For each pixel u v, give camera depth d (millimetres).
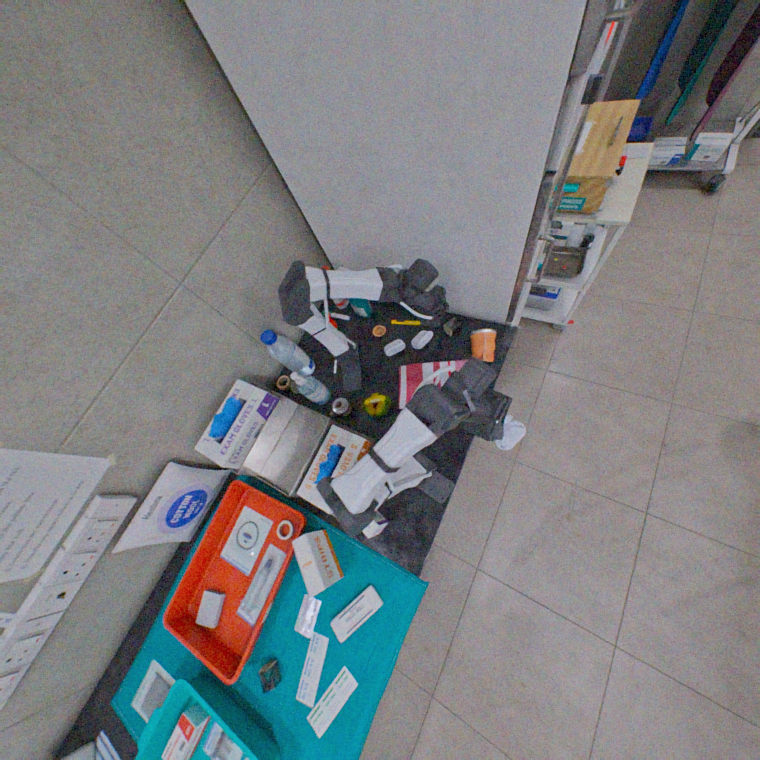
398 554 769
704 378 1429
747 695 1043
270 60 518
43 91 442
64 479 627
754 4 1434
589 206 1022
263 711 723
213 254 743
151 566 896
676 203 1804
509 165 505
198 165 649
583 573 1289
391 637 703
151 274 641
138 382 691
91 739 812
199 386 833
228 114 667
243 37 503
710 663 1094
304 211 849
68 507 651
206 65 602
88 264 548
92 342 592
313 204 806
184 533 906
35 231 480
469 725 1213
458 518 1503
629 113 987
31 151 450
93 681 854
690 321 1540
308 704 701
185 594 852
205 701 693
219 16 490
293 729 693
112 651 876
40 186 469
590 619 1228
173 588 907
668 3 1531
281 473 850
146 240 613
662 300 1617
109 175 533
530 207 556
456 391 469
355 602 740
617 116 997
